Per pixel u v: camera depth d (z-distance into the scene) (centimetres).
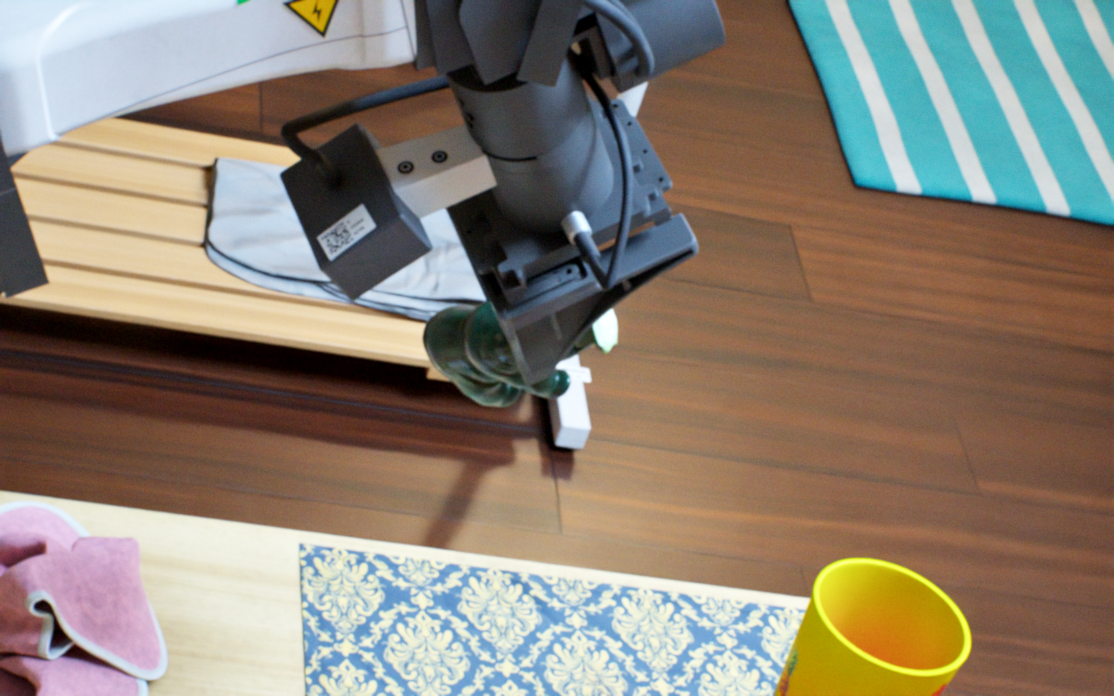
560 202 122.9
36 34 106.1
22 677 141.8
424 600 155.3
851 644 134.6
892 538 290.7
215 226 286.3
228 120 317.9
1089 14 403.0
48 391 270.9
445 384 289.9
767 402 303.8
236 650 148.1
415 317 284.8
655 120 345.1
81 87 108.3
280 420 277.5
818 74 365.5
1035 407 318.1
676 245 125.5
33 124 107.9
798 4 378.6
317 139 320.0
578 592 159.7
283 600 152.3
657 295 314.3
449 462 279.8
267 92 324.9
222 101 320.7
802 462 296.9
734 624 161.4
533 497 279.2
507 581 158.7
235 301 278.5
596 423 292.0
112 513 153.9
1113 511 306.0
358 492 272.1
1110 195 360.8
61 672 139.5
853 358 315.5
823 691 128.1
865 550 287.8
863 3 384.9
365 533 267.5
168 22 108.1
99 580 143.9
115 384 274.7
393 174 121.1
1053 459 310.8
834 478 296.2
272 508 266.6
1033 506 302.5
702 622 160.7
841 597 132.7
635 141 127.3
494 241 125.1
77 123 109.4
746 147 346.2
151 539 153.2
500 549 271.4
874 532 290.7
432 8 111.1
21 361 273.4
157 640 146.1
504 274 124.1
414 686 149.6
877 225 340.2
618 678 154.8
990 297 334.3
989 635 282.4
